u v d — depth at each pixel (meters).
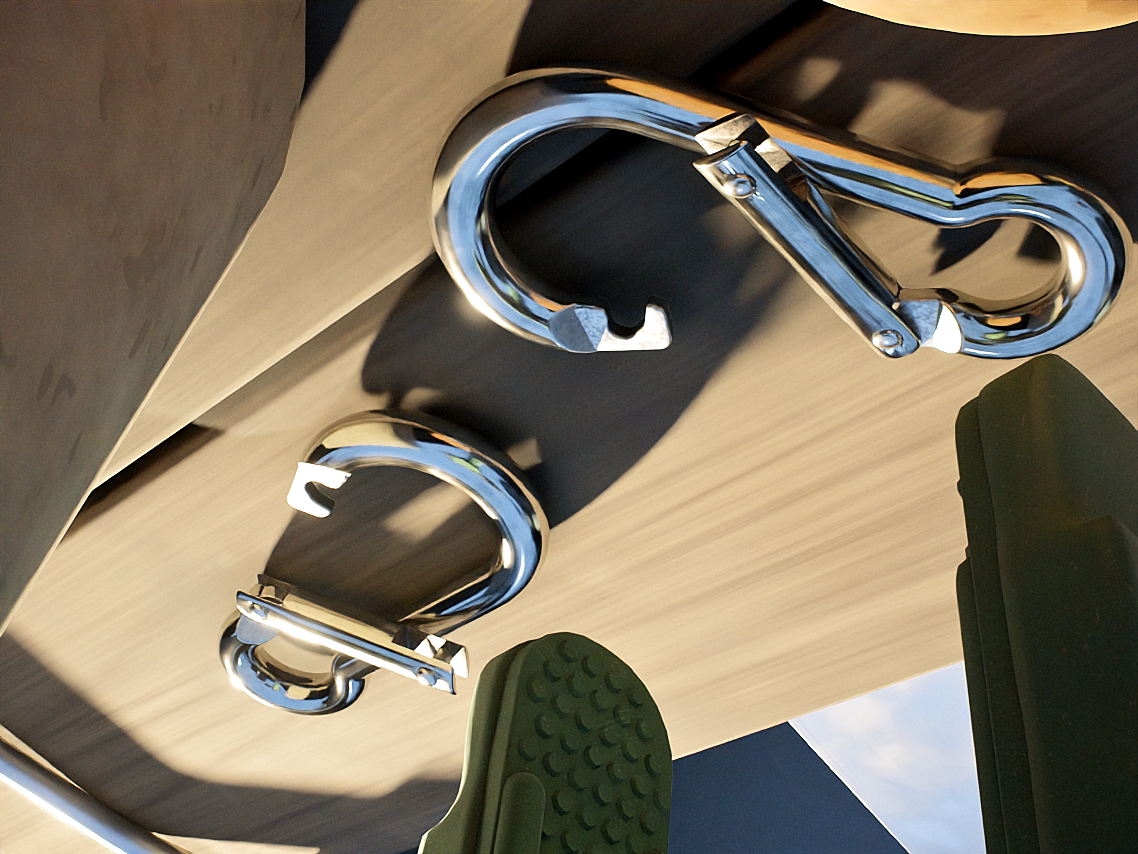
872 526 0.259
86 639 0.335
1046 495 0.123
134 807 0.388
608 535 0.274
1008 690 0.113
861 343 0.230
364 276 0.242
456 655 0.283
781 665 0.291
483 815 0.160
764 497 0.259
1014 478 0.126
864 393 0.237
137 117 0.154
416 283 0.245
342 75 0.215
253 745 0.353
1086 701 0.107
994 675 0.115
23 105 0.132
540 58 0.206
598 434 0.256
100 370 0.157
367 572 0.297
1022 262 0.214
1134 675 0.105
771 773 1.346
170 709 0.349
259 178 0.203
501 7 0.202
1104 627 0.109
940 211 0.198
